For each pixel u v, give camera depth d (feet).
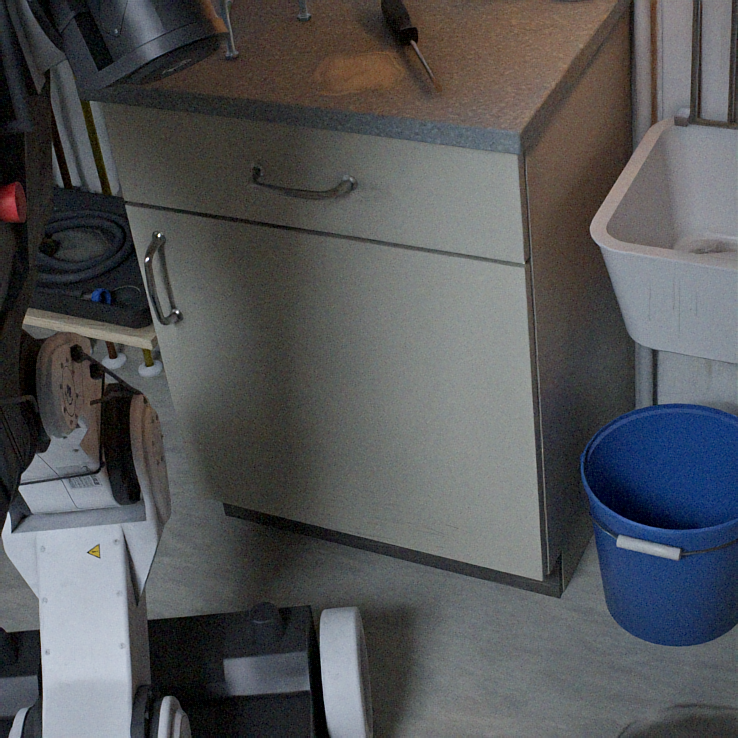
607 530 6.534
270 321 6.681
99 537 5.681
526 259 5.880
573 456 6.978
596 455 6.917
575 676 6.865
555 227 6.115
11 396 4.243
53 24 3.885
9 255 3.970
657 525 7.362
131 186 6.550
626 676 6.828
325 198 5.939
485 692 6.856
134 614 5.723
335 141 5.911
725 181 6.699
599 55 6.241
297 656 6.249
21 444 4.292
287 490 7.339
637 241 6.394
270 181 6.184
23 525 5.789
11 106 3.880
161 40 3.793
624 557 6.642
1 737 6.242
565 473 6.909
